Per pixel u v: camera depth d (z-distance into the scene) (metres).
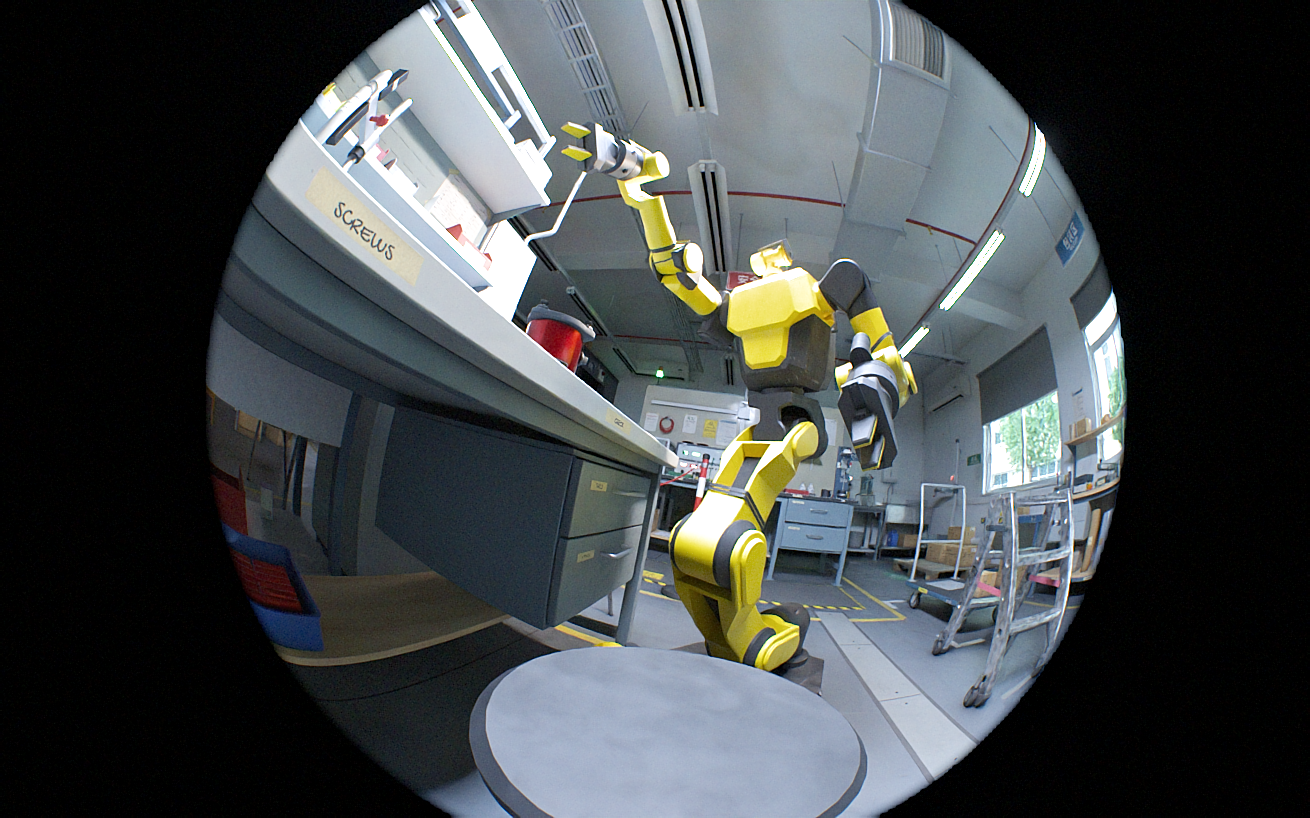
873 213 1.681
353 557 0.652
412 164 0.588
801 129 1.820
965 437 3.546
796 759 0.116
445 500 0.600
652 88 1.724
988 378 3.041
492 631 0.911
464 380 0.272
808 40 1.041
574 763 0.106
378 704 0.279
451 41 0.968
